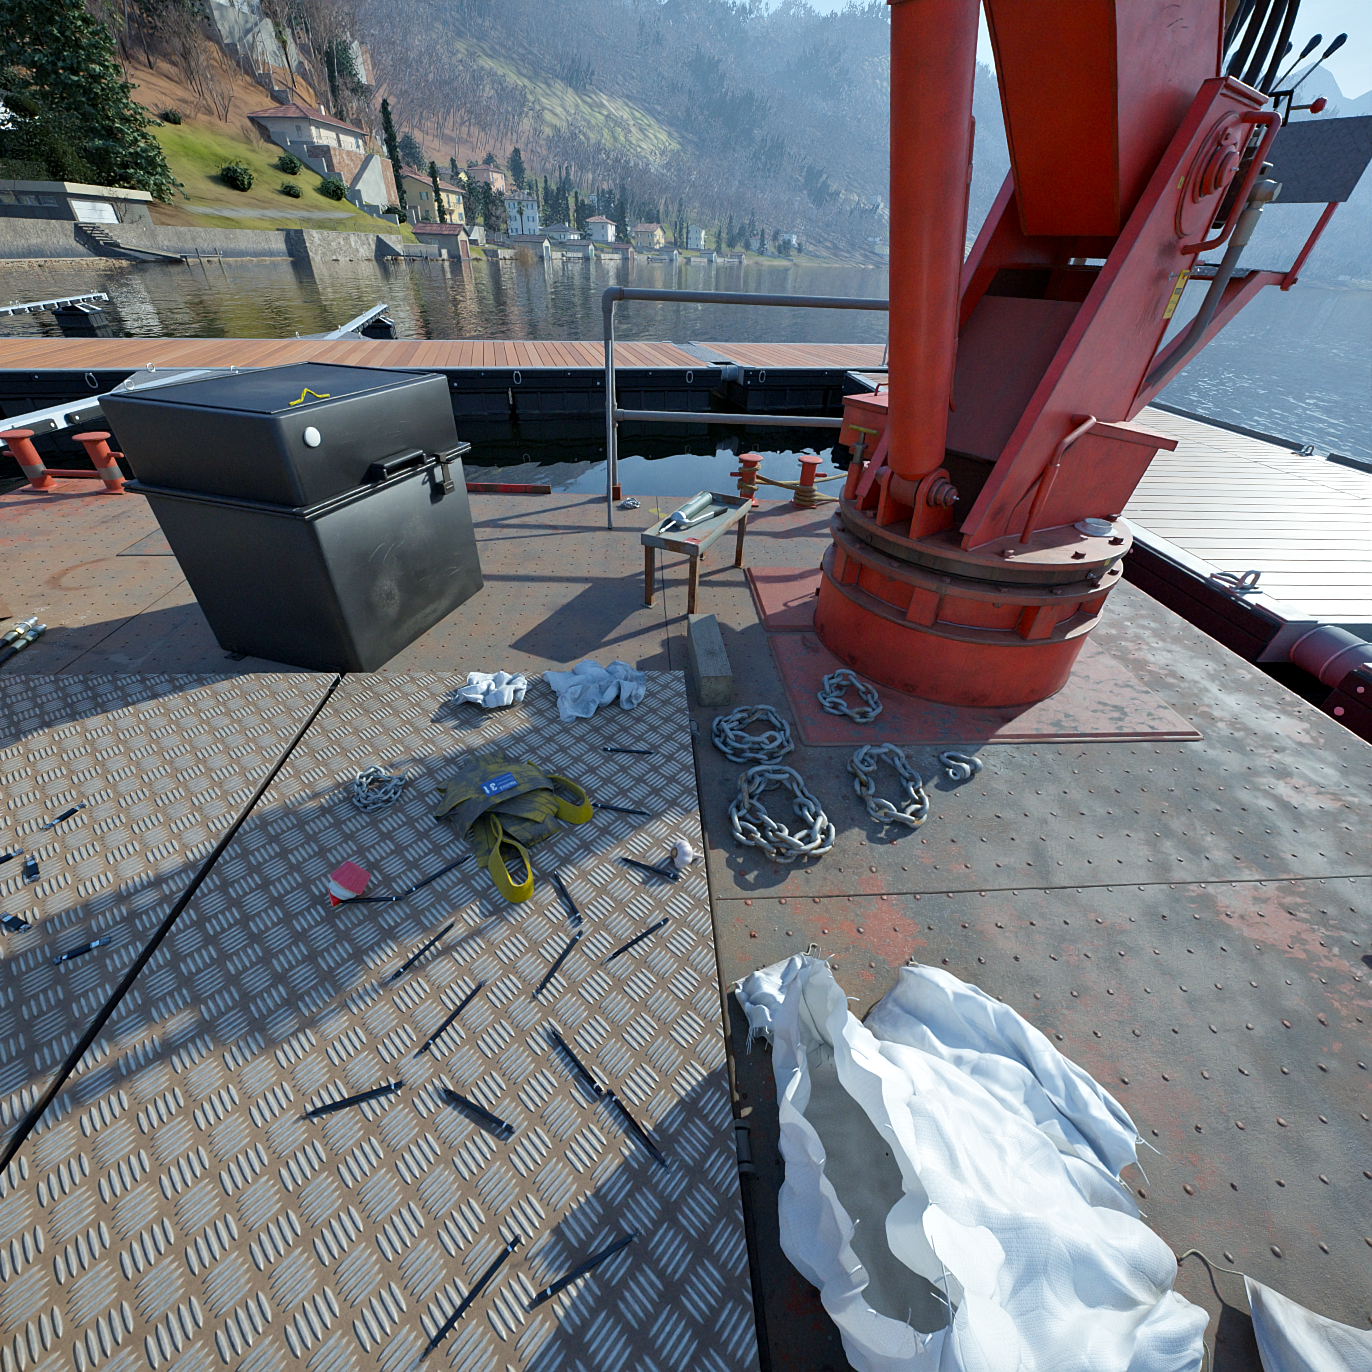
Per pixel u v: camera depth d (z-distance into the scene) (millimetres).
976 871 1421
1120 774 1715
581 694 1657
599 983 1039
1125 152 1343
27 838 1240
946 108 1081
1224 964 1250
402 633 2078
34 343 7447
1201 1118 1018
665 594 2520
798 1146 709
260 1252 746
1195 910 1354
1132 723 1882
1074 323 1487
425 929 1109
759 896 1344
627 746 1541
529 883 1159
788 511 3409
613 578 2627
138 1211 773
